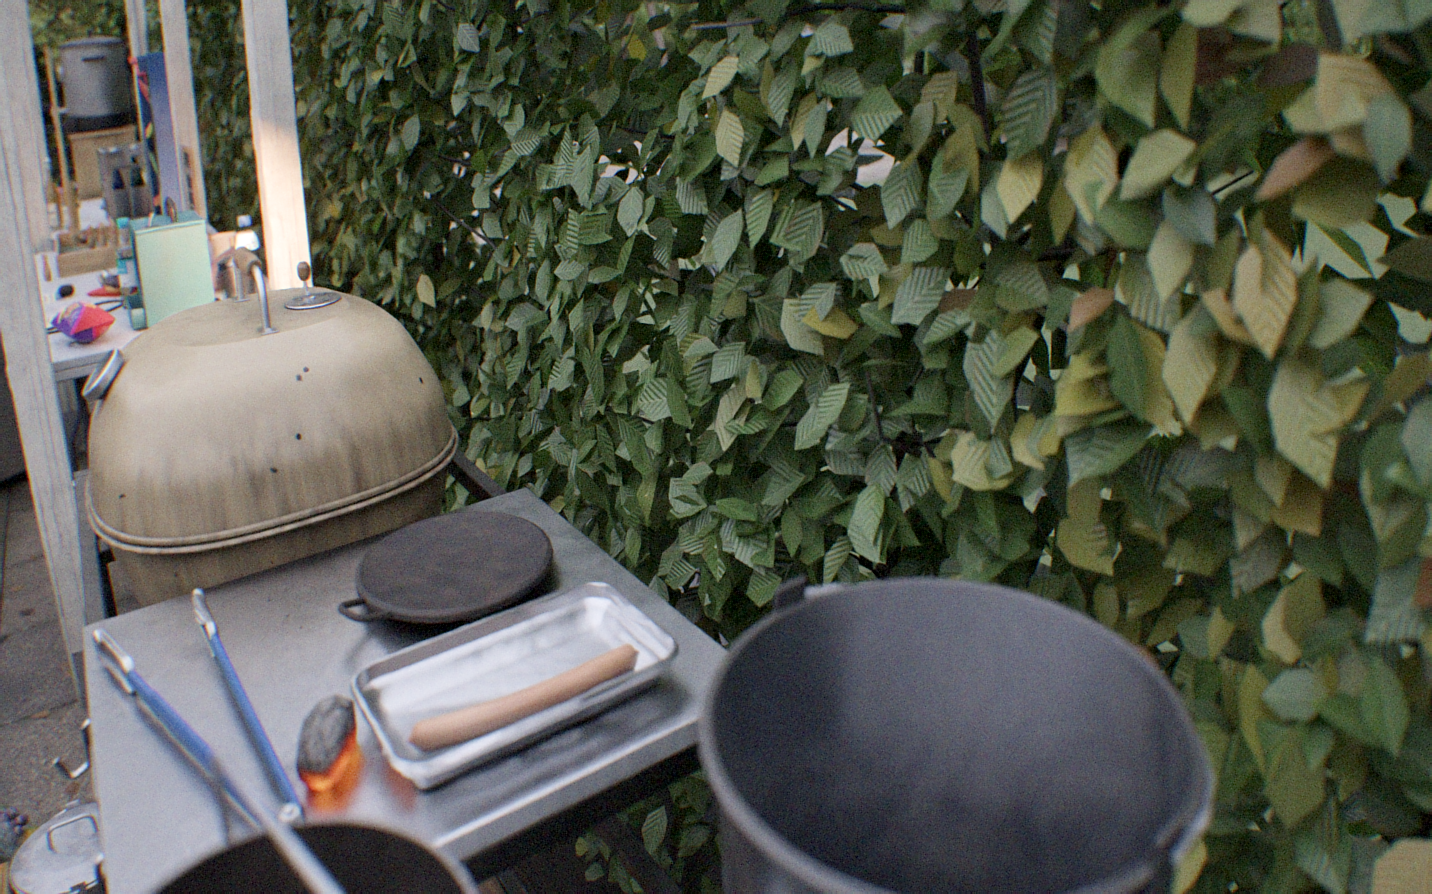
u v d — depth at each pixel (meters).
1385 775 0.579
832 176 0.945
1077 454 0.734
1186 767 0.464
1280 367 0.584
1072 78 0.708
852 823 0.652
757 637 0.582
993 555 0.950
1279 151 0.723
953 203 0.824
